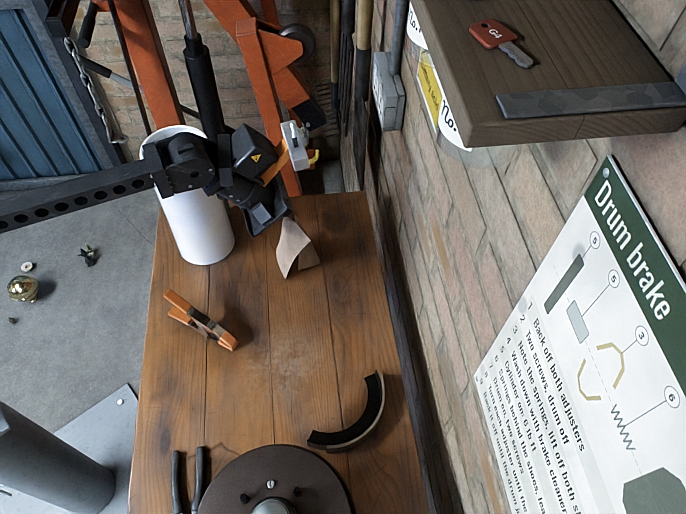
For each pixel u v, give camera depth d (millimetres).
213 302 1054
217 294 1065
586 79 302
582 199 401
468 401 772
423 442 1138
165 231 1157
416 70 893
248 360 982
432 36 333
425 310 996
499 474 665
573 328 432
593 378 409
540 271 483
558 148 442
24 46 1831
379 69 1024
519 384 557
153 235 2218
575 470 452
